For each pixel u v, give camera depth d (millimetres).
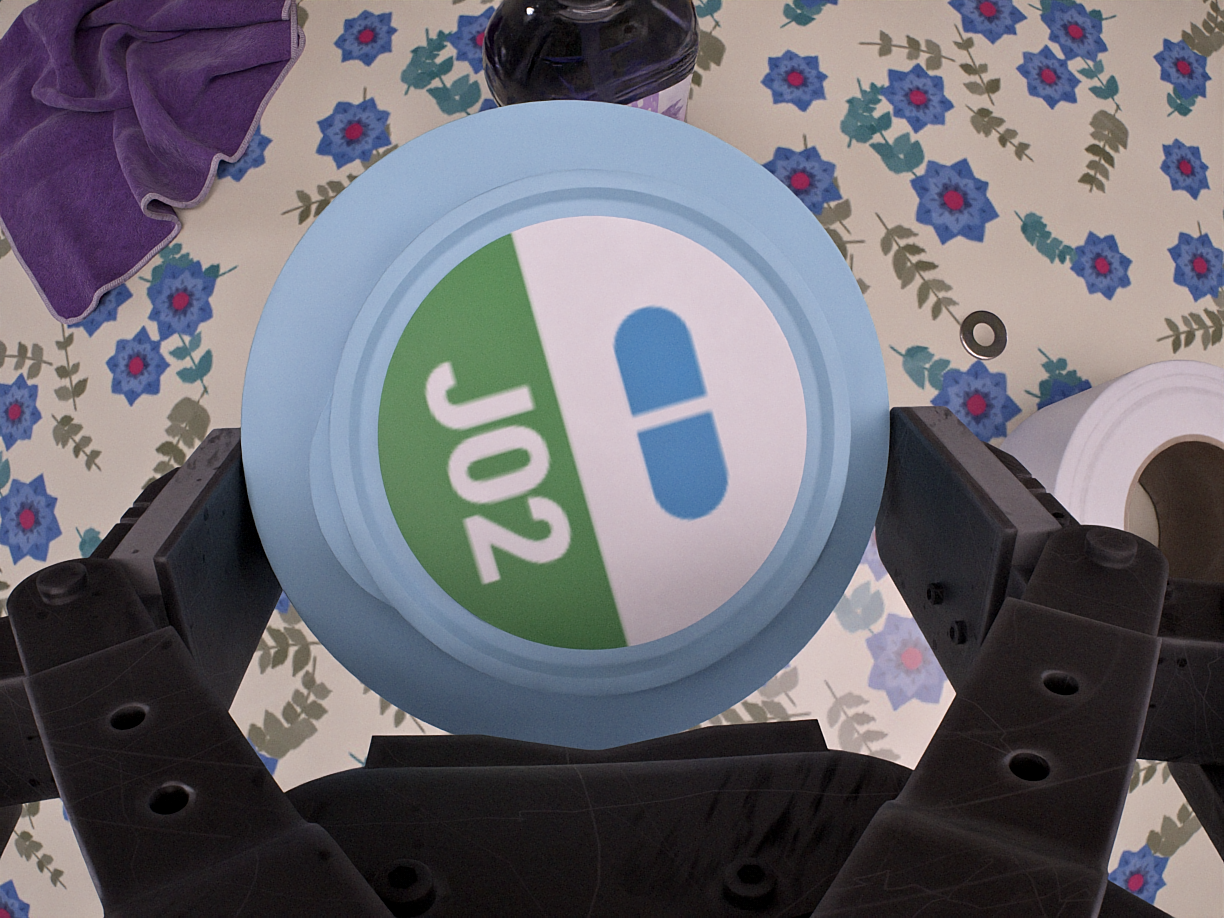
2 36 536
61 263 513
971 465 102
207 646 94
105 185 519
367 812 56
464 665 113
